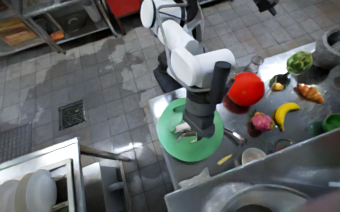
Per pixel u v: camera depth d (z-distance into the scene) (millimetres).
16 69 2153
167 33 455
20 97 1969
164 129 643
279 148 708
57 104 1886
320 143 348
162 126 650
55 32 2058
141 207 1403
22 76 2097
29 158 770
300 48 908
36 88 2003
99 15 2067
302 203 252
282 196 275
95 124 1745
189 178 694
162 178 1480
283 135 732
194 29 1067
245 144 730
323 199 64
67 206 682
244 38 2039
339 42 775
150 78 1920
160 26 445
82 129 1736
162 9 472
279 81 839
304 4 2183
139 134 1662
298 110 771
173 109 648
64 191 706
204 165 710
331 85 806
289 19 2100
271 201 295
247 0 2304
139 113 1755
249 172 337
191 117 484
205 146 604
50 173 693
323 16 2073
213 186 333
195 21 1031
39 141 1722
